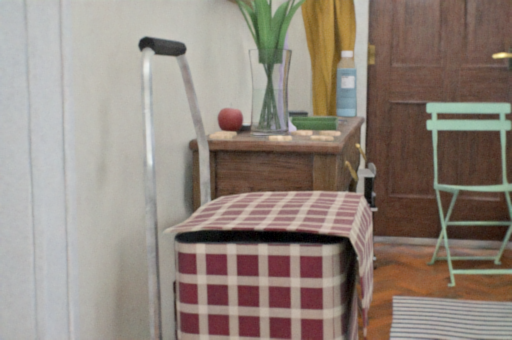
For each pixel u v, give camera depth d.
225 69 1.905
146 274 1.342
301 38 3.354
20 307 0.924
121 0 1.183
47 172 0.915
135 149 1.266
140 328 1.318
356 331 1.277
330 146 1.463
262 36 1.554
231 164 1.529
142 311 1.326
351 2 2.646
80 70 1.039
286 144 1.479
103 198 1.134
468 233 3.974
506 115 3.864
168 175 1.454
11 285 0.923
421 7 3.876
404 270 3.499
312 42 2.704
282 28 1.556
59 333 0.961
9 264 0.920
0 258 0.921
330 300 1.016
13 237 0.914
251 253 1.024
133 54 1.244
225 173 1.534
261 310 1.031
